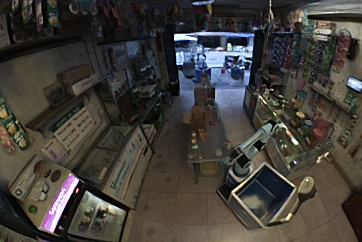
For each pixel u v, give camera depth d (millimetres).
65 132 789
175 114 3197
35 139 420
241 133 2505
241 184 995
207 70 4919
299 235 698
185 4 2570
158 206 1208
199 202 1303
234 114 3138
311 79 1015
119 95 1518
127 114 1793
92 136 1196
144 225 939
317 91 1944
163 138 2407
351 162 1075
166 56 3940
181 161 1921
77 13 504
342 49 599
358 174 876
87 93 1178
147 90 2219
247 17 3254
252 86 2826
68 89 771
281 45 1479
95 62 1303
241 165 1030
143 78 2393
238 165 1112
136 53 2472
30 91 416
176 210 1186
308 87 2281
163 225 984
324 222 706
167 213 1136
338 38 615
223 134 1544
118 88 1547
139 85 2657
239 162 1056
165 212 1145
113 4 924
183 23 2312
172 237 860
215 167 1607
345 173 1129
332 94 1632
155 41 3579
